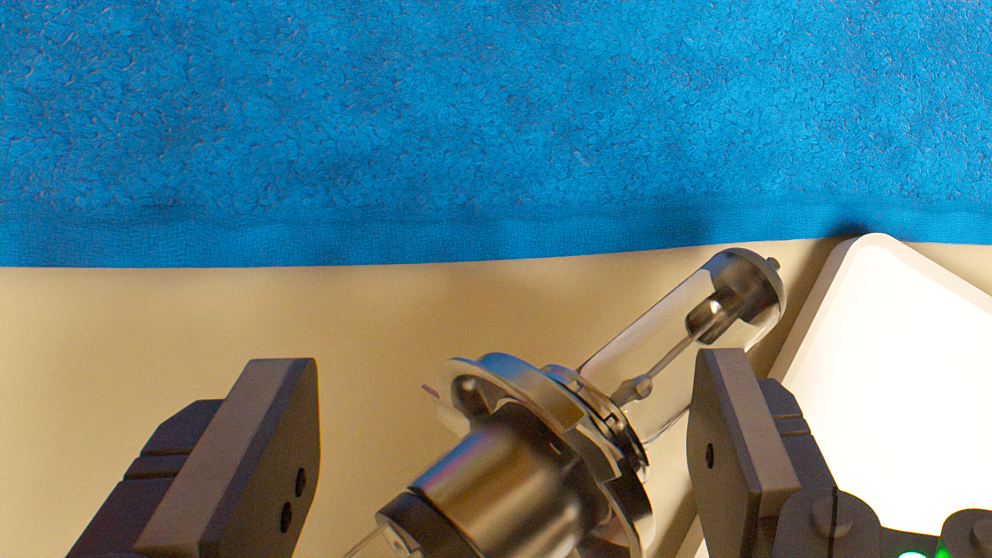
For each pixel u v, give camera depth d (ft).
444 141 0.579
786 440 0.375
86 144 0.509
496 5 0.603
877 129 0.695
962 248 0.725
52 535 0.490
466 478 0.344
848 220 0.677
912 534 0.329
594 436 0.326
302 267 0.552
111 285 0.516
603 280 0.617
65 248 0.499
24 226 0.493
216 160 0.531
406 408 0.562
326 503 0.539
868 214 0.684
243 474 0.280
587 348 0.607
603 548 0.417
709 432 0.389
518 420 0.369
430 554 0.323
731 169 0.647
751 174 0.652
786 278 0.666
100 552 0.256
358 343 0.557
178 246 0.518
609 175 0.615
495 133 0.591
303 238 0.542
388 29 0.576
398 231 0.562
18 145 0.498
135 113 0.520
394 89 0.573
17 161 0.496
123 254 0.508
